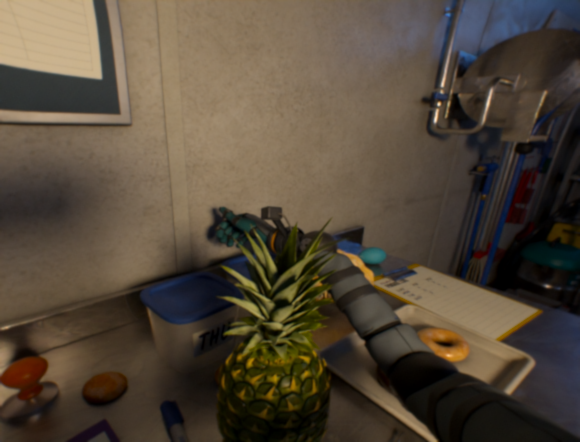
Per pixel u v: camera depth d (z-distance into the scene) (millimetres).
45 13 460
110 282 657
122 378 528
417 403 343
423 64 1094
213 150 707
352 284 482
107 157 583
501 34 1368
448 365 390
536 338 690
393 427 475
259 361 365
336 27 815
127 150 600
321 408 365
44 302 592
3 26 442
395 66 1005
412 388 378
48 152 527
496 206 1792
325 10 778
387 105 1041
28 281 566
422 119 1196
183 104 638
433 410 311
